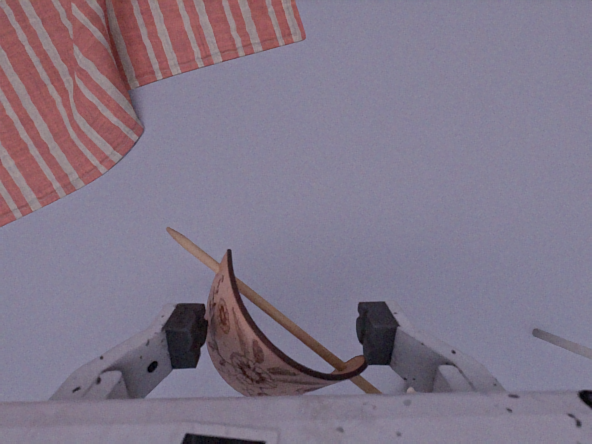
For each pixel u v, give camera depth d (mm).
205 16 258
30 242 244
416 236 277
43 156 244
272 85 264
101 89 222
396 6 276
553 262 291
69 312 247
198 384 257
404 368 89
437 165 279
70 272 247
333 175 269
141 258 253
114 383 66
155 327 87
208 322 111
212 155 259
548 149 291
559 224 291
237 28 260
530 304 288
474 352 282
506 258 286
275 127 264
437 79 280
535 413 52
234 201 260
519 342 287
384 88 274
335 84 270
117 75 228
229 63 261
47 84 245
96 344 249
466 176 282
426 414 52
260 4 262
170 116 255
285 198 265
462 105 282
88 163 245
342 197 270
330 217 269
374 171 273
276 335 264
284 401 55
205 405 54
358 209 271
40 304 245
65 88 246
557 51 292
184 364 92
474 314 282
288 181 265
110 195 250
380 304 100
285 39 264
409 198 276
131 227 252
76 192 248
